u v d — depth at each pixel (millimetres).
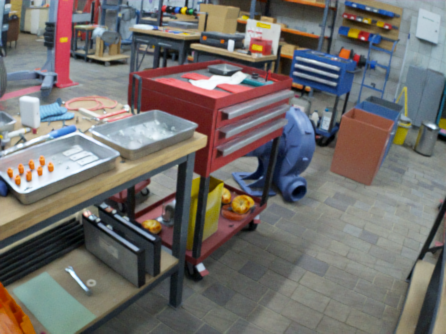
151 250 1195
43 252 1235
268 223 2183
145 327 1359
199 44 3358
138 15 7126
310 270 1819
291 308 1558
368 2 4769
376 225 2285
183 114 1346
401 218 2399
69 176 776
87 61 5799
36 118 1058
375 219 2353
